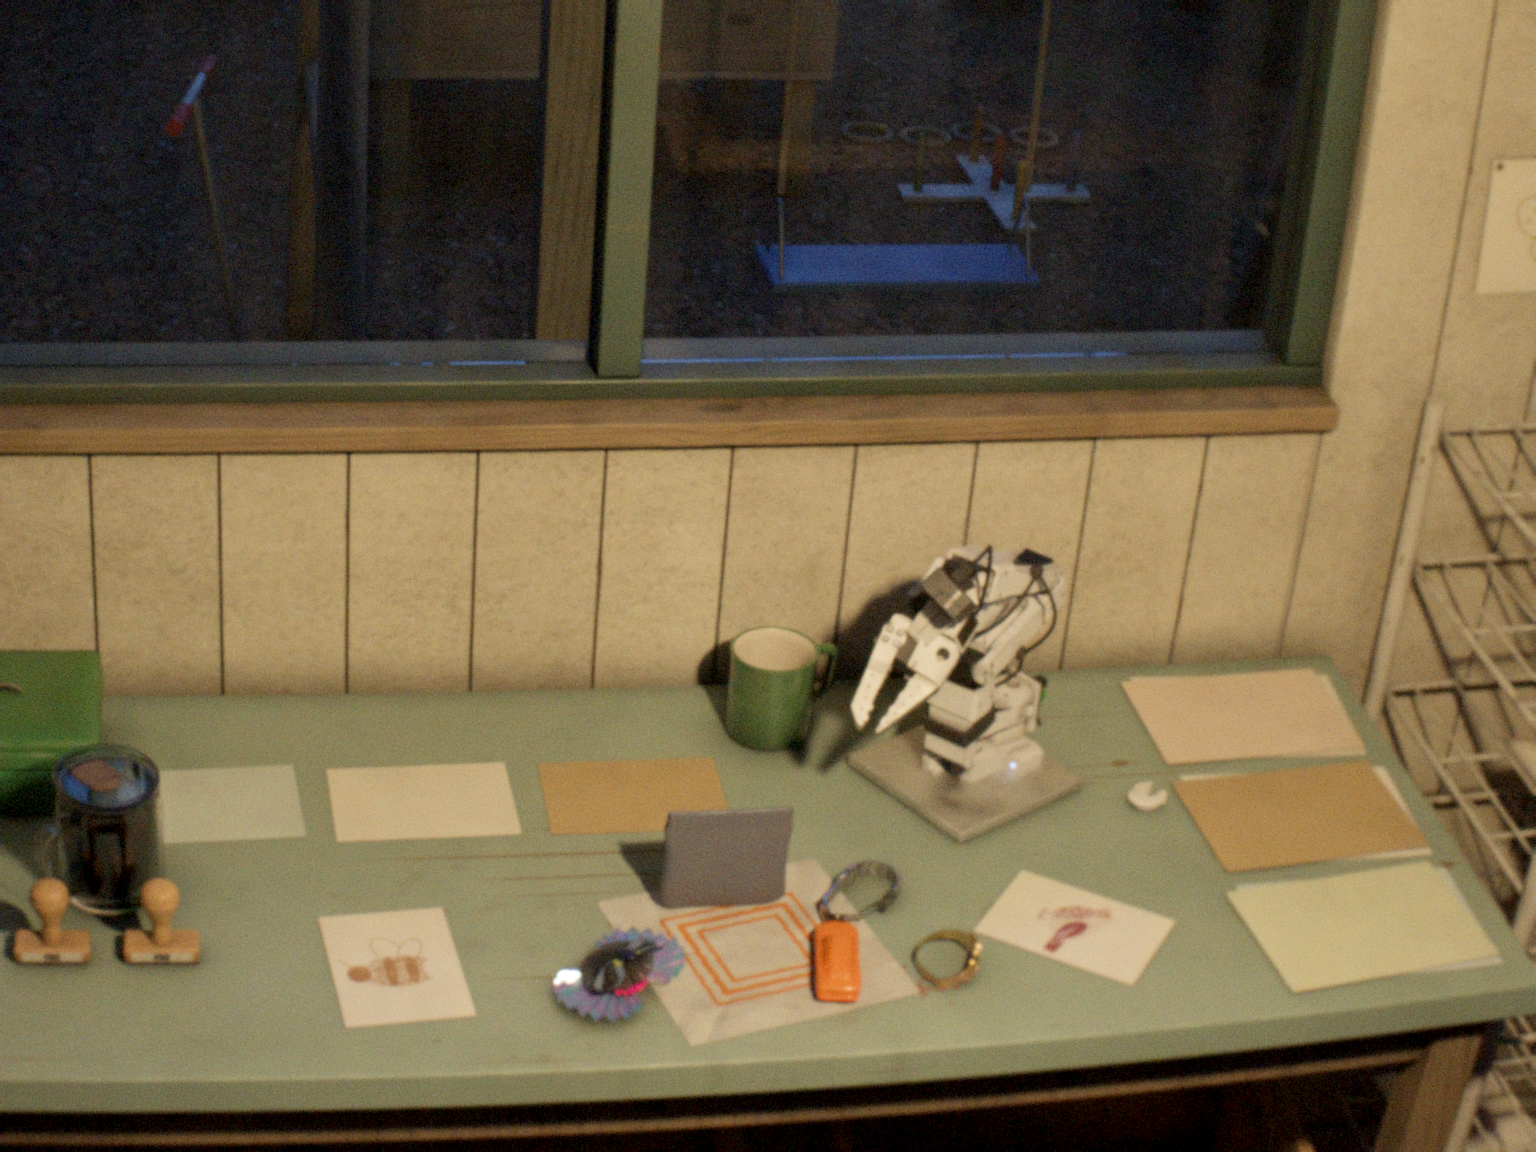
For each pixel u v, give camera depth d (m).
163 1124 2.048
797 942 2.167
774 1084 2.035
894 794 2.370
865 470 2.489
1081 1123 2.658
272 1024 2.045
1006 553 2.367
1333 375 2.505
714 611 2.533
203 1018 2.047
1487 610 2.636
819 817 2.341
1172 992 2.102
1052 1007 2.086
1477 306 2.492
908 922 2.196
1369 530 2.579
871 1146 2.636
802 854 2.287
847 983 2.082
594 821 2.326
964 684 2.321
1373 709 2.606
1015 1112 2.640
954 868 2.270
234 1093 1.986
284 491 2.437
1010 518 2.527
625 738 2.455
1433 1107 2.179
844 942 2.111
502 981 2.110
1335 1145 2.906
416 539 2.470
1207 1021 2.065
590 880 2.244
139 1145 2.729
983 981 2.119
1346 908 2.204
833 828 2.325
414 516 2.461
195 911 2.179
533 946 2.155
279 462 2.425
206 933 2.152
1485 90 2.403
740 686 2.426
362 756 2.411
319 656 2.509
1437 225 2.453
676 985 2.110
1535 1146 2.360
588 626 2.525
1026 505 2.523
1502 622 2.645
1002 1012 2.081
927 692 2.219
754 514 2.496
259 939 2.148
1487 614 2.454
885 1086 2.105
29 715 2.298
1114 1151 2.681
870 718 2.496
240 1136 2.060
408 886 2.227
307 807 2.331
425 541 2.472
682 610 2.529
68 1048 2.002
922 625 2.231
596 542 2.490
